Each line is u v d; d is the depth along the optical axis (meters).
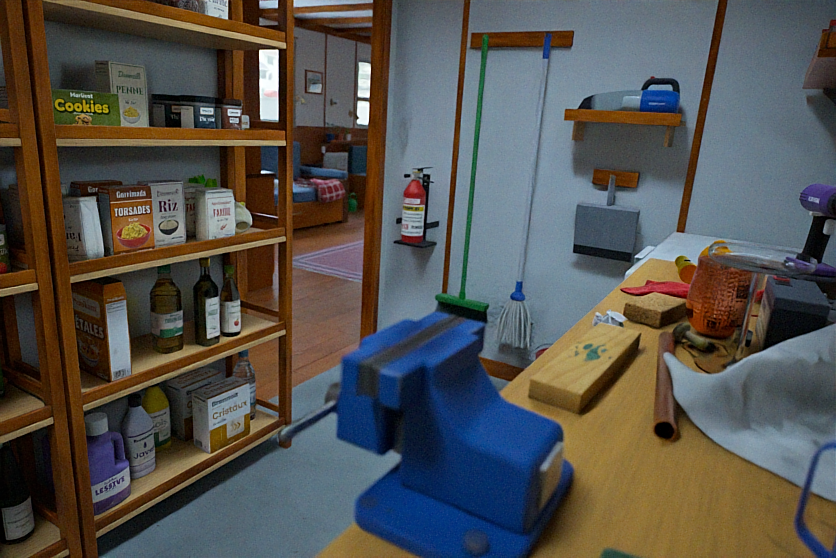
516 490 0.405
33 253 1.264
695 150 2.224
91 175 1.665
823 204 1.118
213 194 1.734
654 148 2.304
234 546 1.650
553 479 0.434
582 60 2.378
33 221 1.246
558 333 2.667
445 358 0.432
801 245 2.114
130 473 1.747
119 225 1.499
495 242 2.740
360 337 3.130
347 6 5.679
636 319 0.947
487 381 0.481
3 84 1.436
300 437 2.229
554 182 2.538
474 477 0.421
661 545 0.434
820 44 1.260
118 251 1.511
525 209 2.557
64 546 1.459
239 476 1.968
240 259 2.197
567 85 2.429
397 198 2.975
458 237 2.837
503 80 2.566
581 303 2.583
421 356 0.433
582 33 2.358
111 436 1.615
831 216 1.124
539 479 0.414
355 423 0.475
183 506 1.802
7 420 1.288
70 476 1.431
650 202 2.351
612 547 0.428
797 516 0.411
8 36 1.146
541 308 2.686
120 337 1.544
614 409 0.644
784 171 2.096
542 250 2.628
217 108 1.708
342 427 0.483
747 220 2.187
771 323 0.799
